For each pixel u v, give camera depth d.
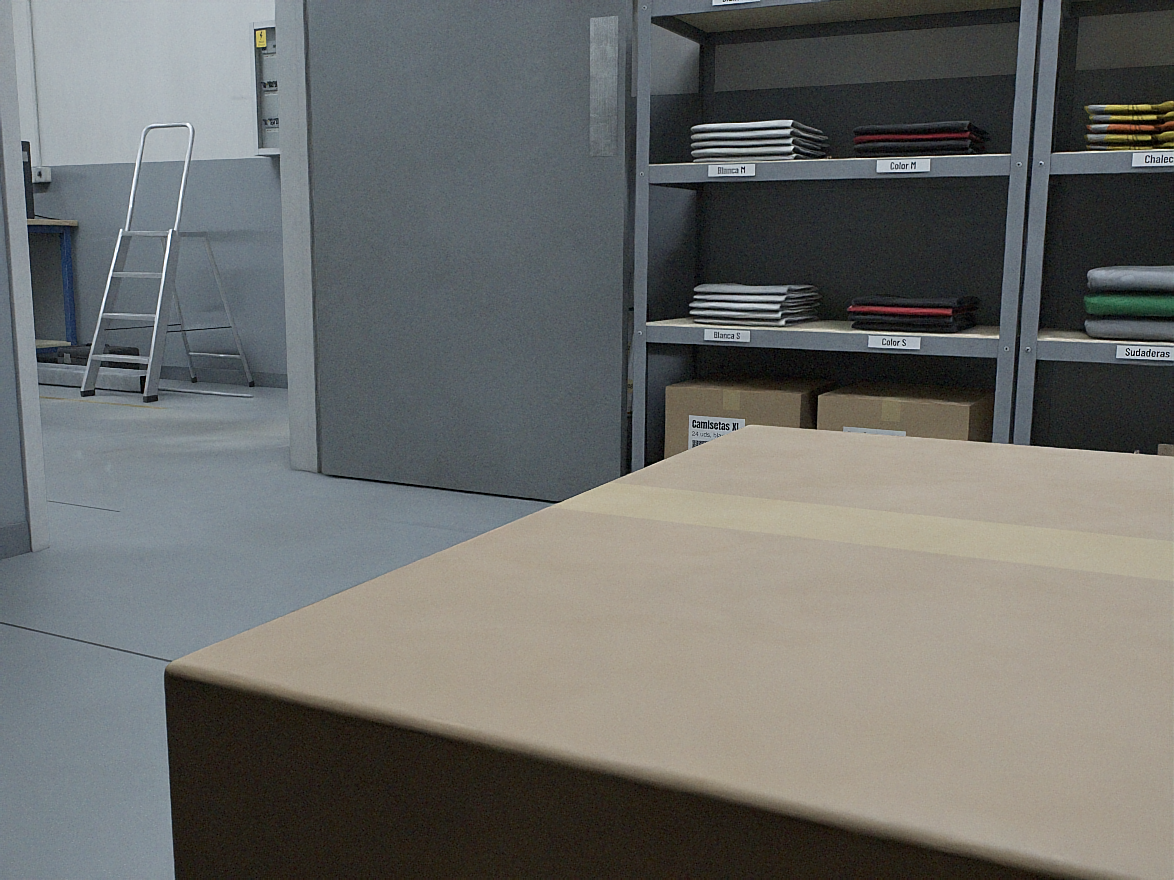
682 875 0.184
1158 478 0.428
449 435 3.382
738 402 2.913
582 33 3.011
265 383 5.934
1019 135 2.496
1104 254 2.864
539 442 3.246
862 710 0.209
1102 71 2.809
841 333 2.737
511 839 0.198
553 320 3.170
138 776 1.560
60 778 1.552
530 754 0.194
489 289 3.249
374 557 2.675
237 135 5.795
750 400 2.899
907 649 0.242
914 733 0.200
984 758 0.190
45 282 6.587
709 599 0.276
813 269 3.201
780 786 0.179
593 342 3.124
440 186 3.275
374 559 2.657
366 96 3.346
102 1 6.082
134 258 6.241
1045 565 0.308
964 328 2.813
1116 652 0.241
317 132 3.444
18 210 2.592
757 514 0.365
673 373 3.437
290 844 0.222
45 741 1.668
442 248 3.301
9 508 2.648
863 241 3.128
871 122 3.074
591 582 0.289
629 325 3.405
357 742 0.210
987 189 2.966
